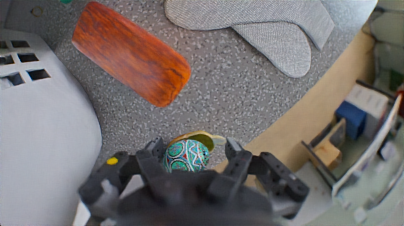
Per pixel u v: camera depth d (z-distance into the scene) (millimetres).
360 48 881
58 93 80
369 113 798
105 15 69
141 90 99
